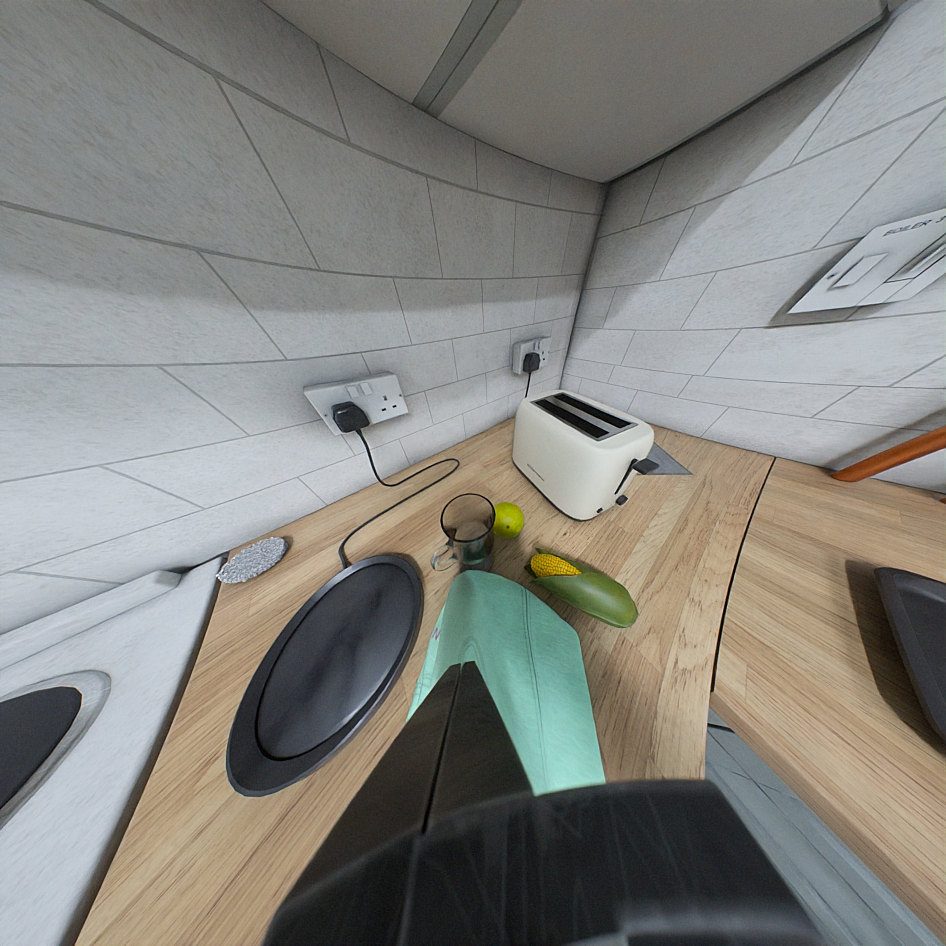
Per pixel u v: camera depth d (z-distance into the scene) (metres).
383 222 0.328
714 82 0.364
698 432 0.623
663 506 0.443
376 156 0.306
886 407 0.458
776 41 0.342
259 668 0.273
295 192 0.280
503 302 0.513
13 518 0.294
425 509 0.453
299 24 0.258
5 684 0.321
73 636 0.344
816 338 0.463
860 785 0.241
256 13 0.250
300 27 0.260
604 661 0.272
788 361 0.488
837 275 0.419
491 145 0.379
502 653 0.252
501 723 0.061
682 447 0.595
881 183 0.403
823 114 0.414
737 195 0.464
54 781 0.264
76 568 0.333
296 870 0.213
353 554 0.383
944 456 0.456
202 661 0.303
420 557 0.372
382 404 0.406
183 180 0.249
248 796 0.222
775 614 0.317
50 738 0.277
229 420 0.325
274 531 0.432
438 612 0.310
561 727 0.236
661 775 0.228
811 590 0.341
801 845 0.339
